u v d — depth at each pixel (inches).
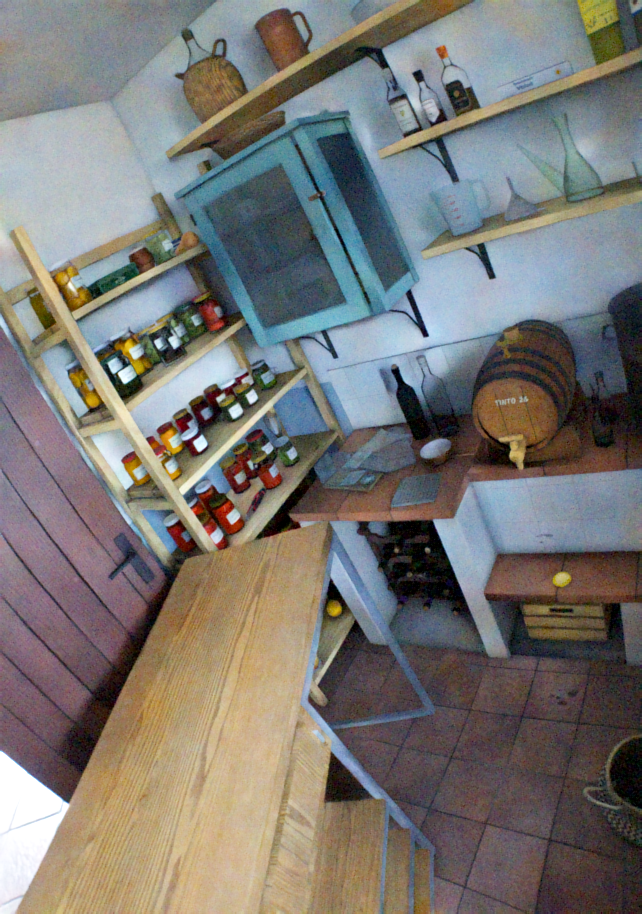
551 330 62.27
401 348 79.42
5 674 52.93
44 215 66.71
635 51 36.49
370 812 45.07
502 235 52.80
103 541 62.82
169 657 48.07
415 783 63.30
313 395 90.54
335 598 96.96
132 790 34.79
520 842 50.41
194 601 54.85
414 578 87.05
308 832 32.35
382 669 84.25
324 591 50.25
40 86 57.92
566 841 48.30
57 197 68.39
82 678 59.67
